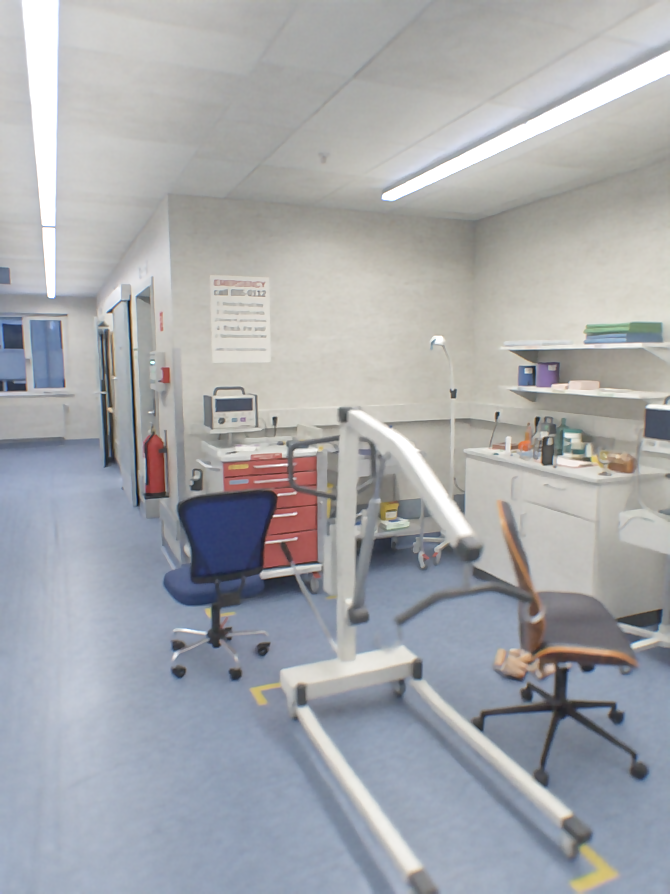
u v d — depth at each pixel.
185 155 3.453
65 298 11.328
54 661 3.342
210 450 4.107
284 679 2.742
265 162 3.586
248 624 3.791
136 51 2.278
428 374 5.187
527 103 2.767
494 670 3.221
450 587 4.379
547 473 3.771
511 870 1.970
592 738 2.645
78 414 11.639
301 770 2.451
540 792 2.138
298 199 4.434
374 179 3.944
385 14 2.041
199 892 1.895
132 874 1.962
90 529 5.908
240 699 2.961
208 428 4.147
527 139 3.228
